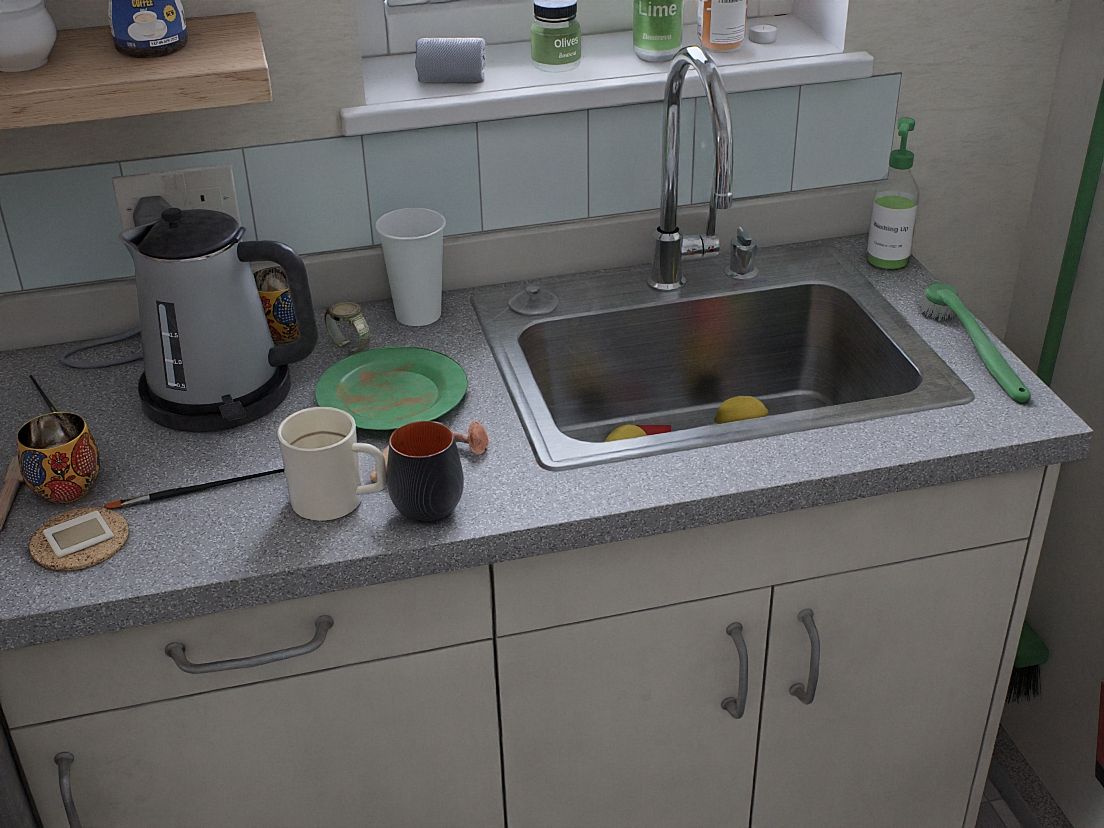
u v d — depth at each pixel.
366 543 1.420
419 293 1.758
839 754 1.841
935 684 1.809
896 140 1.938
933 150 1.963
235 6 1.612
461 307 1.829
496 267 1.868
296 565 1.393
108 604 1.355
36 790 1.520
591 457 1.532
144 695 1.483
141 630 1.433
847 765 1.858
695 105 1.826
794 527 1.586
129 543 1.428
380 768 1.637
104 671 1.451
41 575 1.388
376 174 1.768
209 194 1.721
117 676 1.459
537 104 1.742
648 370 1.873
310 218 1.779
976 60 1.899
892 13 1.828
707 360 1.889
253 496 1.491
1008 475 1.626
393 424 1.572
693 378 1.898
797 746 1.809
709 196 1.909
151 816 1.586
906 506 1.613
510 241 1.852
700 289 1.853
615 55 1.847
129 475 1.527
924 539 1.651
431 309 1.782
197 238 1.519
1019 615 1.774
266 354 1.616
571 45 1.777
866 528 1.616
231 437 1.586
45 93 1.417
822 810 1.901
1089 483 2.019
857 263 1.911
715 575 1.597
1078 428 1.568
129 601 1.359
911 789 1.925
